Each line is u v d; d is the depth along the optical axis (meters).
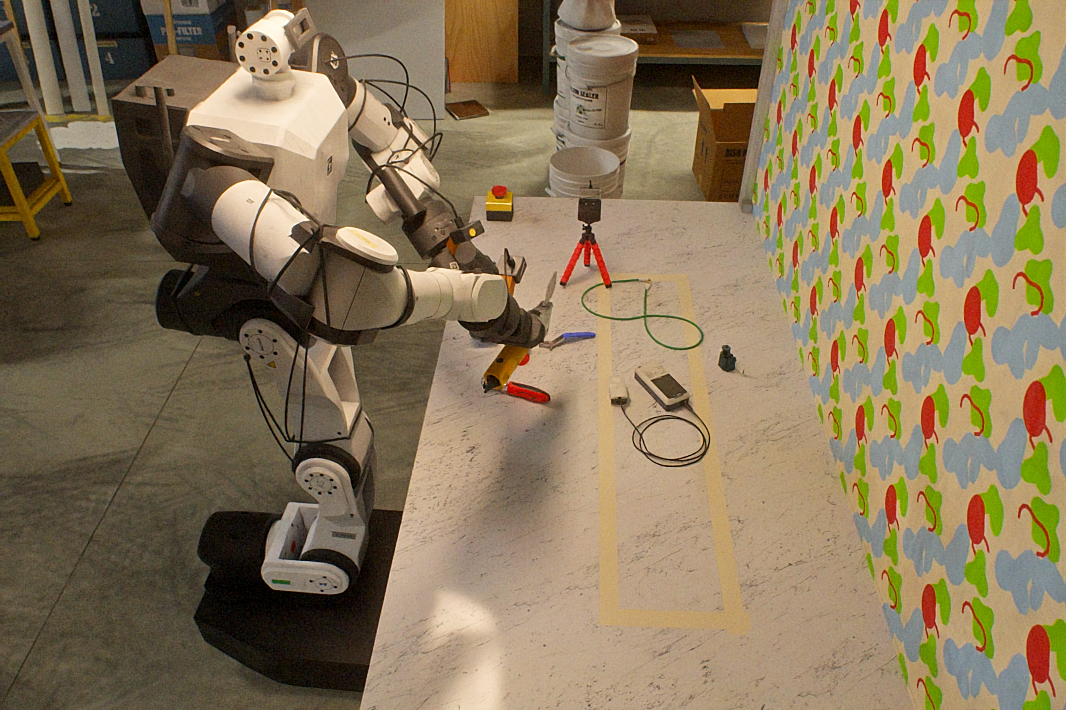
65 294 3.260
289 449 2.572
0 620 2.072
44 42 4.584
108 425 2.655
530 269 1.966
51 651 2.004
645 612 1.217
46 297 3.243
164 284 1.428
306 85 1.253
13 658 1.987
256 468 2.507
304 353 1.440
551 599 1.236
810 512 1.370
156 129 1.158
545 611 1.219
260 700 1.912
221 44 5.090
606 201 2.239
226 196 0.985
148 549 2.259
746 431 1.525
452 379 1.643
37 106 4.001
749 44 4.942
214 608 1.916
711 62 4.821
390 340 3.019
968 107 0.998
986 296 0.945
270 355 1.431
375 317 0.965
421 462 1.461
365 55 1.399
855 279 1.387
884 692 1.113
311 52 1.343
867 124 1.347
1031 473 0.839
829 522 1.352
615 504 1.384
